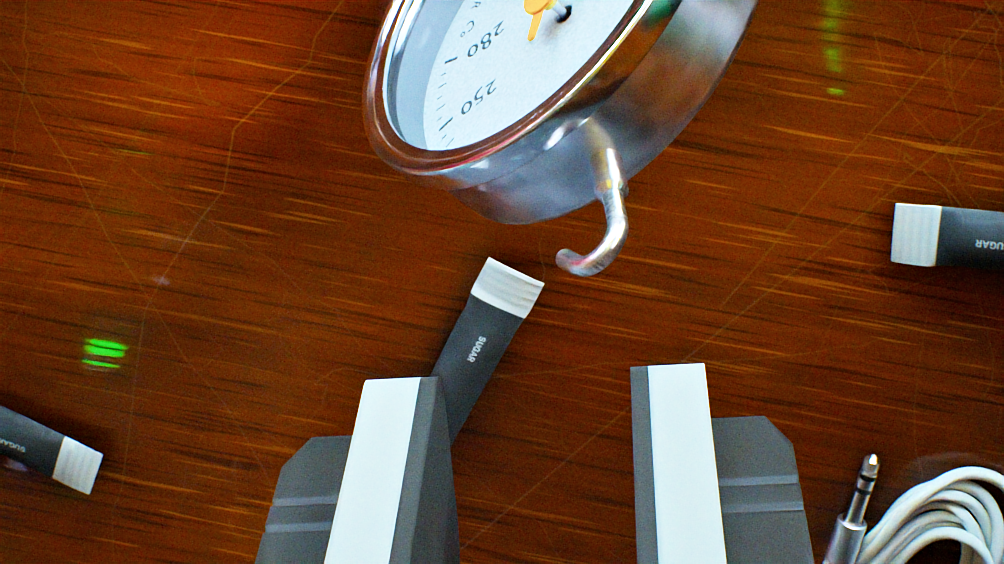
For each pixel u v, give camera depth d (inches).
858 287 14.17
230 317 15.30
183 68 14.33
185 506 16.28
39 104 14.70
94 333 15.61
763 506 6.14
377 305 14.99
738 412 14.86
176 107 14.49
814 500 15.11
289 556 6.10
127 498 16.35
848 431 14.76
